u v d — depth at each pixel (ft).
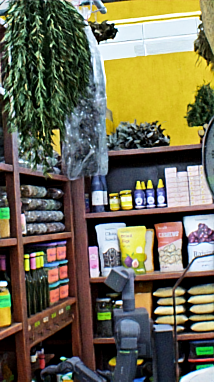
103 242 14.829
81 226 14.809
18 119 5.298
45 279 12.756
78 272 14.636
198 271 14.143
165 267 14.761
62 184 14.833
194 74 26.328
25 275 11.558
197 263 14.231
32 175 12.466
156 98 26.464
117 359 10.634
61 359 13.805
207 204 14.374
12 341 11.071
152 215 15.529
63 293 13.812
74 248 14.636
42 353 13.777
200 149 14.888
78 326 14.228
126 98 26.703
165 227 15.045
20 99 5.212
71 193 14.901
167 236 14.946
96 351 15.068
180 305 14.397
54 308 12.709
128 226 15.593
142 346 11.004
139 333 10.705
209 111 14.881
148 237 15.073
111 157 15.282
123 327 10.691
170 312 14.174
